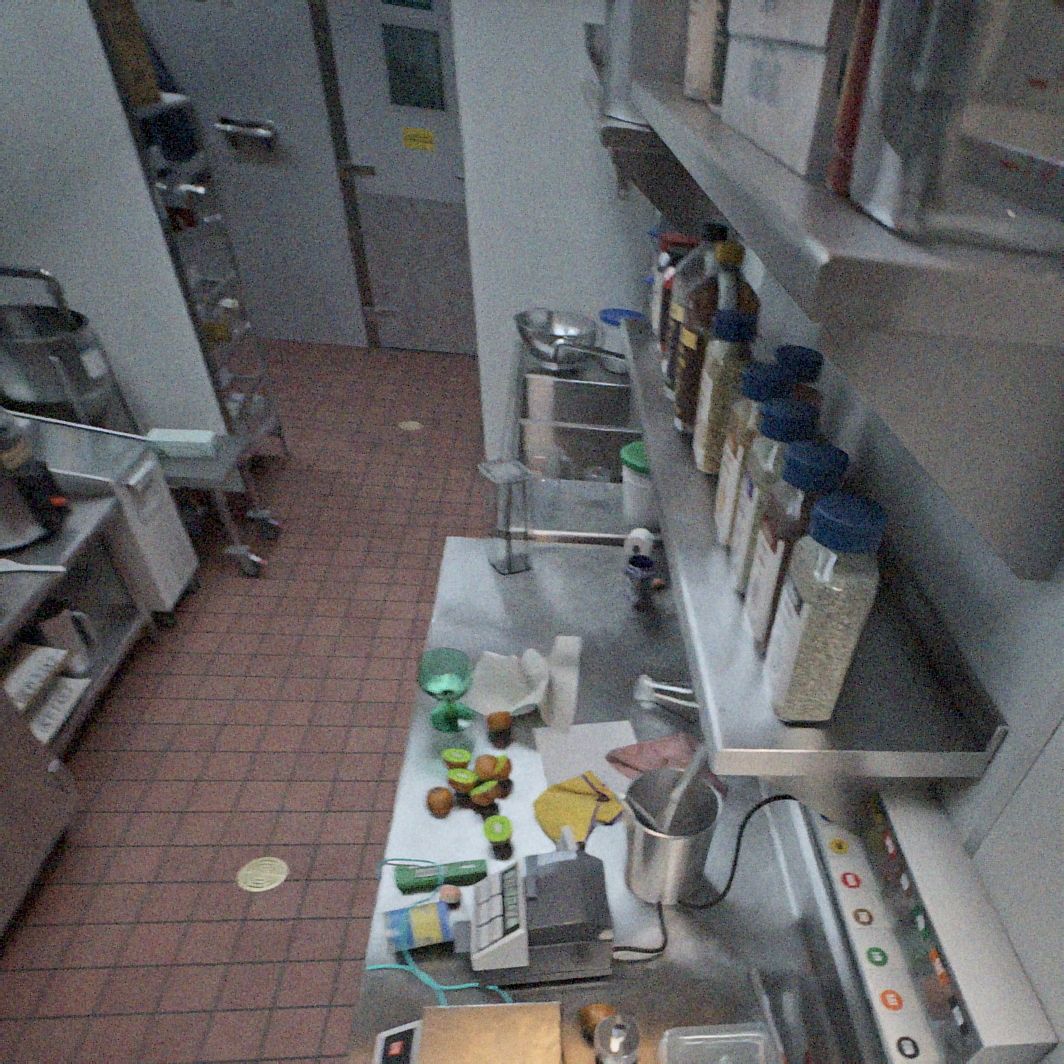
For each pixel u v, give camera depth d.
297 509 3.840
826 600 0.639
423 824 1.329
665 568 2.041
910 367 0.519
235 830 2.400
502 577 1.917
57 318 2.909
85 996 1.976
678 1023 1.122
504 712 1.481
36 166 2.661
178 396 3.254
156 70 4.292
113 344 3.087
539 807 1.356
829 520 0.610
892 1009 0.756
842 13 0.562
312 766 2.627
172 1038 1.926
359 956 2.144
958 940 0.725
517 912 1.051
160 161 3.250
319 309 5.411
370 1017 1.074
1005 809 0.738
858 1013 1.056
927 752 0.739
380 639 3.168
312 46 4.425
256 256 5.144
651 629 1.830
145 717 2.700
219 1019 1.974
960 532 0.814
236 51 4.409
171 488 3.541
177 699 2.782
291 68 4.485
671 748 1.497
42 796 2.088
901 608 0.925
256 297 5.319
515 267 3.030
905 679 0.820
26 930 2.086
